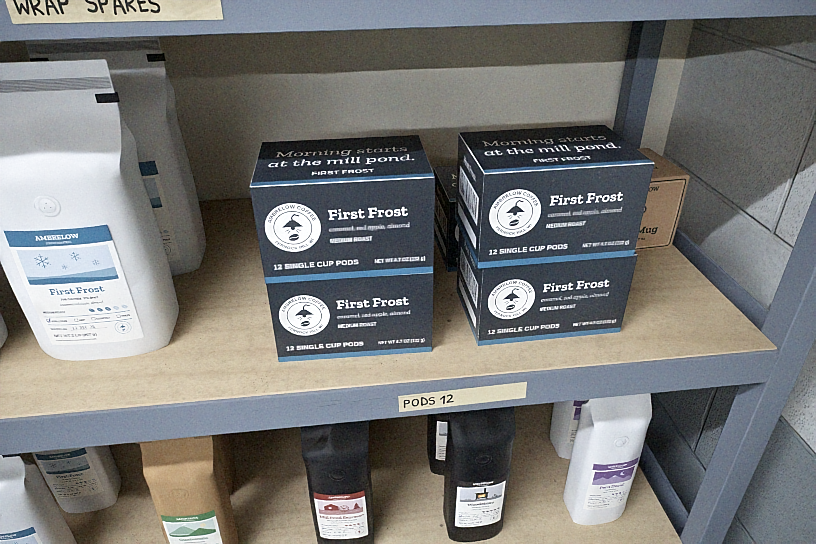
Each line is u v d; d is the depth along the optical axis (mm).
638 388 622
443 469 926
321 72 864
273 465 956
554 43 882
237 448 986
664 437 1062
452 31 856
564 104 934
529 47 881
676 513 900
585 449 796
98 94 512
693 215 926
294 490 915
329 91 880
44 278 554
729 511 763
